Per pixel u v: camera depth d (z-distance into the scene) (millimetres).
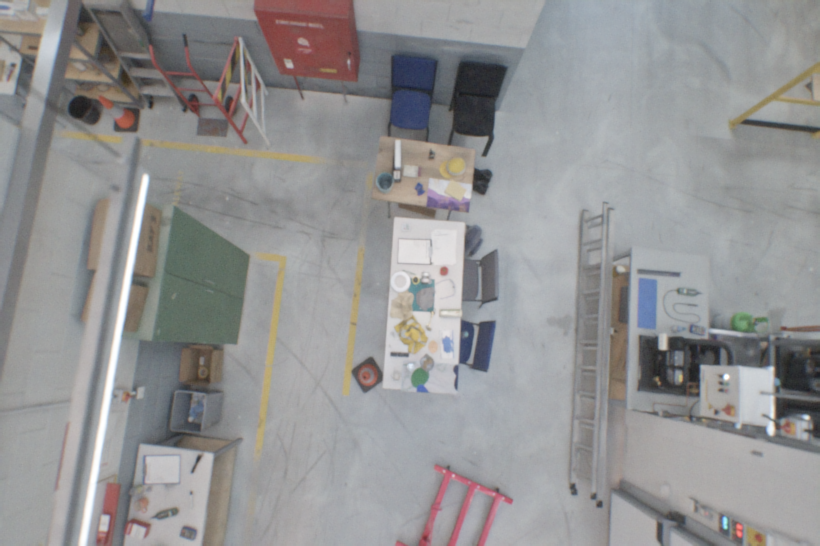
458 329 4210
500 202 5132
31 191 2420
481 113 4499
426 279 4189
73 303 2958
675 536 3563
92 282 2970
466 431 4794
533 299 4987
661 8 5479
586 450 4774
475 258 5044
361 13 3962
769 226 5117
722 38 5431
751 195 5165
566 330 4944
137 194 1741
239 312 4802
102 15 4131
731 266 5052
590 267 4846
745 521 3060
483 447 4773
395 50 4407
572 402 4841
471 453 4764
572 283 5014
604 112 5289
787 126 5186
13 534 2626
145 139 5207
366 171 5171
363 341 4914
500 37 4059
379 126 5245
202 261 3796
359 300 4973
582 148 5227
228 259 4360
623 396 4622
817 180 5196
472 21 3903
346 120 5253
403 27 4074
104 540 3362
